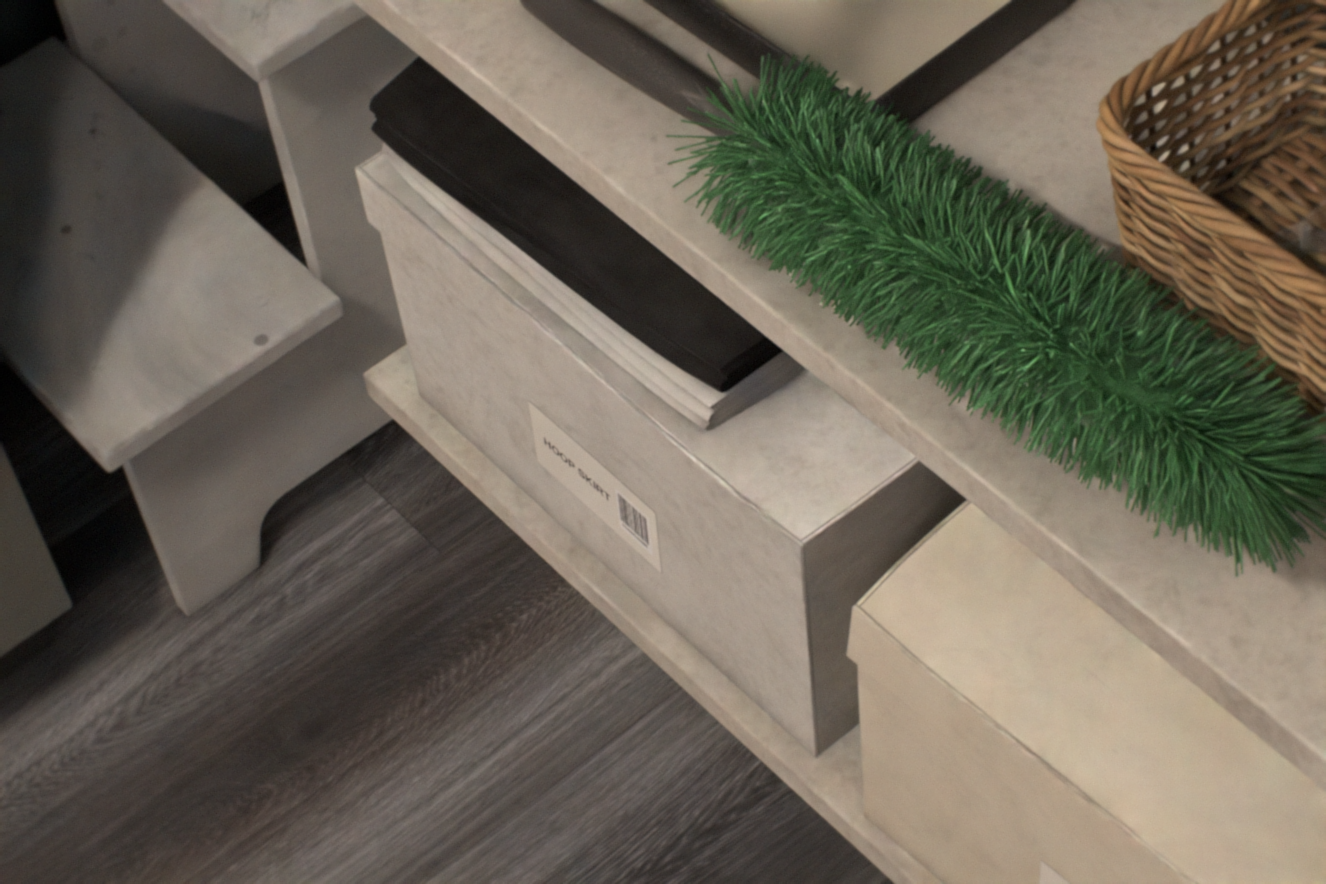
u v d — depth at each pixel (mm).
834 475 1368
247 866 1966
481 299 1491
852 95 1255
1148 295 1081
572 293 1423
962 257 1105
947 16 1283
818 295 1184
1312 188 1195
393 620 2094
